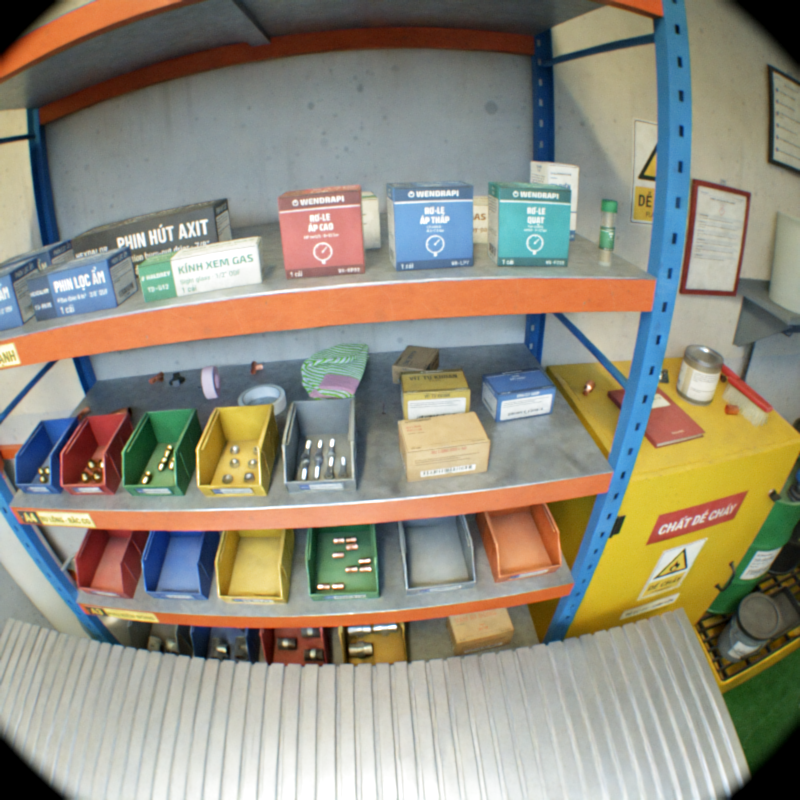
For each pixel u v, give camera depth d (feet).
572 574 2.931
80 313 1.726
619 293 1.815
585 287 1.791
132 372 3.573
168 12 1.368
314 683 2.355
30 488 2.188
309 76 2.570
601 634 2.501
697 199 3.126
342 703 2.241
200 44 2.082
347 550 3.246
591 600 3.287
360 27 2.294
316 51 2.383
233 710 2.149
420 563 3.123
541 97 2.709
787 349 4.106
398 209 1.690
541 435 2.662
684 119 1.397
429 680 2.401
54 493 2.260
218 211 2.089
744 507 2.992
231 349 3.575
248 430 2.682
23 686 1.924
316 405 2.636
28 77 1.427
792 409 4.634
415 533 3.369
